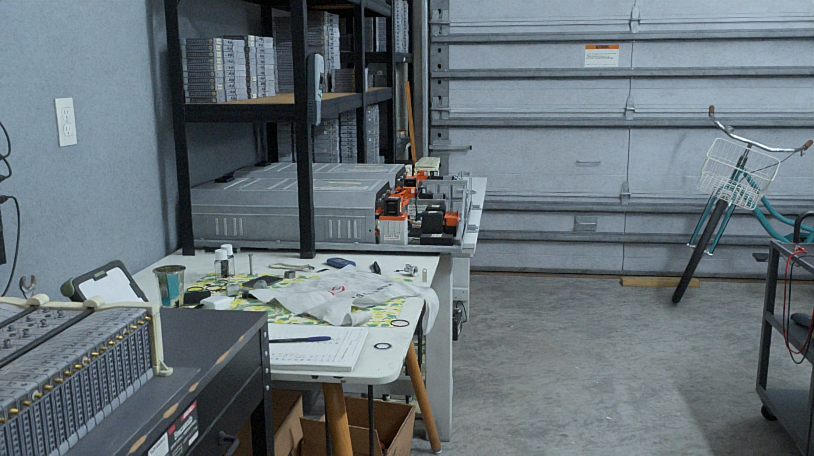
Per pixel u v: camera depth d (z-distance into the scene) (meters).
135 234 2.159
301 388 2.817
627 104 4.539
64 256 1.813
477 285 4.593
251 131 3.126
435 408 2.662
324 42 3.074
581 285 4.574
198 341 1.239
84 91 1.884
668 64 4.473
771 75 4.394
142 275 2.111
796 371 3.274
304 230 2.259
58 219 1.785
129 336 1.021
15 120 1.622
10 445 0.778
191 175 2.537
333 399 1.568
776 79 4.410
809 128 4.430
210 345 1.221
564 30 4.509
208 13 2.653
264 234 2.374
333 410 1.568
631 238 4.659
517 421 2.836
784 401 2.736
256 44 2.616
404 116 4.809
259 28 3.201
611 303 4.225
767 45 4.376
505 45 4.574
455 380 3.210
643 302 4.238
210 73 2.247
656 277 4.597
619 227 4.719
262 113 2.205
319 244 2.329
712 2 4.358
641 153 4.605
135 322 1.037
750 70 4.358
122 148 2.077
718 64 4.435
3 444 0.769
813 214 2.683
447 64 4.635
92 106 1.922
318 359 1.463
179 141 2.252
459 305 3.918
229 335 1.266
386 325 1.682
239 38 2.524
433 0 4.563
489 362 3.401
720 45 4.411
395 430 2.510
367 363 1.471
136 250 2.167
